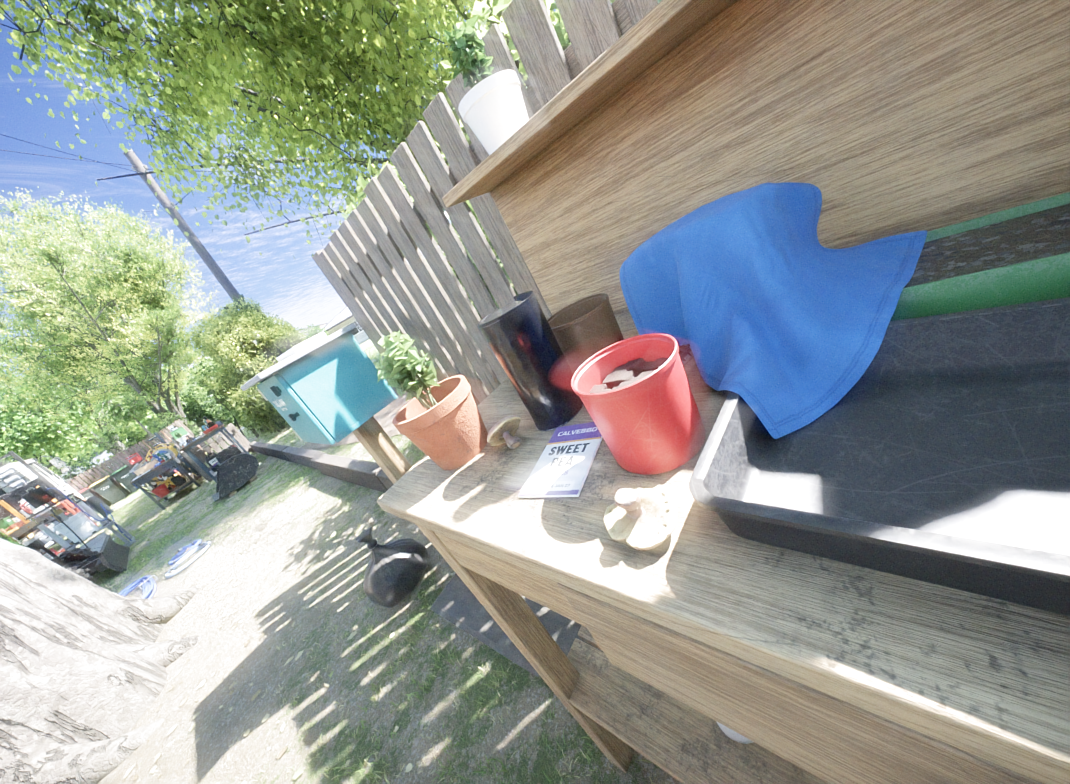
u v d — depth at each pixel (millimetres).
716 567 228
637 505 262
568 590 303
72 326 13016
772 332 331
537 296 1132
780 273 320
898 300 300
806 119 450
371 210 1365
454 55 564
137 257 13402
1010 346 237
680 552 248
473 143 961
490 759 931
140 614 2425
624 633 284
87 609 2217
